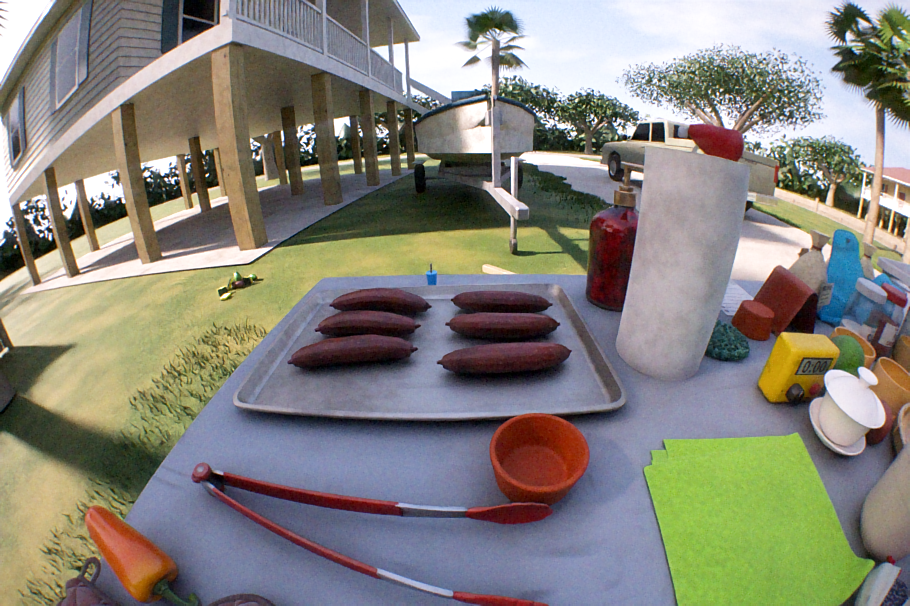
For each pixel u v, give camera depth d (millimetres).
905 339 209
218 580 139
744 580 112
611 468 226
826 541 101
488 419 267
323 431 275
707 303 260
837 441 159
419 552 179
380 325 392
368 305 457
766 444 203
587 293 472
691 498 182
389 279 578
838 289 348
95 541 96
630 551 163
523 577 160
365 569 149
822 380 214
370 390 323
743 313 365
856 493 118
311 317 463
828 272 363
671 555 150
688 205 232
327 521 197
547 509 184
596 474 223
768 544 126
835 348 200
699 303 261
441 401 307
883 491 77
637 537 170
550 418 235
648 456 230
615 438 252
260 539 176
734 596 106
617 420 270
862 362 191
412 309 447
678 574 136
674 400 281
